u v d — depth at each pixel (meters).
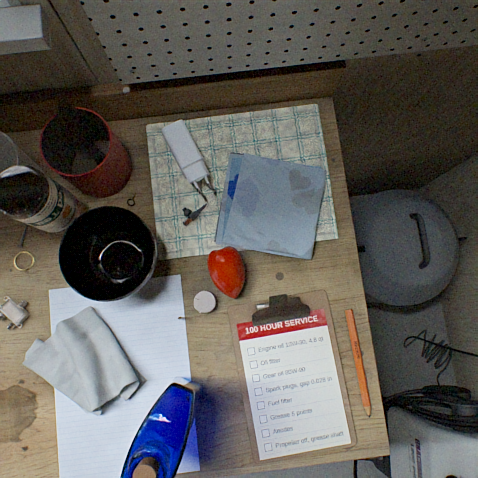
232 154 0.706
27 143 0.716
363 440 0.654
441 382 1.538
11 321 0.665
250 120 0.720
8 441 0.650
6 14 0.463
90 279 0.640
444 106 0.883
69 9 0.480
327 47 0.575
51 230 0.610
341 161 0.715
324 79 0.668
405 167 1.314
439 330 1.564
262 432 0.651
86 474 0.644
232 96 0.686
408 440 1.241
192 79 0.638
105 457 0.647
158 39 0.514
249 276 0.687
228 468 0.647
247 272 0.688
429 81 0.763
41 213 0.536
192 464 0.647
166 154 0.710
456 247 1.175
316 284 0.686
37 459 0.647
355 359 0.666
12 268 0.687
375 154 1.147
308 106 0.724
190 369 0.667
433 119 0.947
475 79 0.778
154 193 0.701
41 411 0.657
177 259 0.691
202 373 0.666
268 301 0.679
